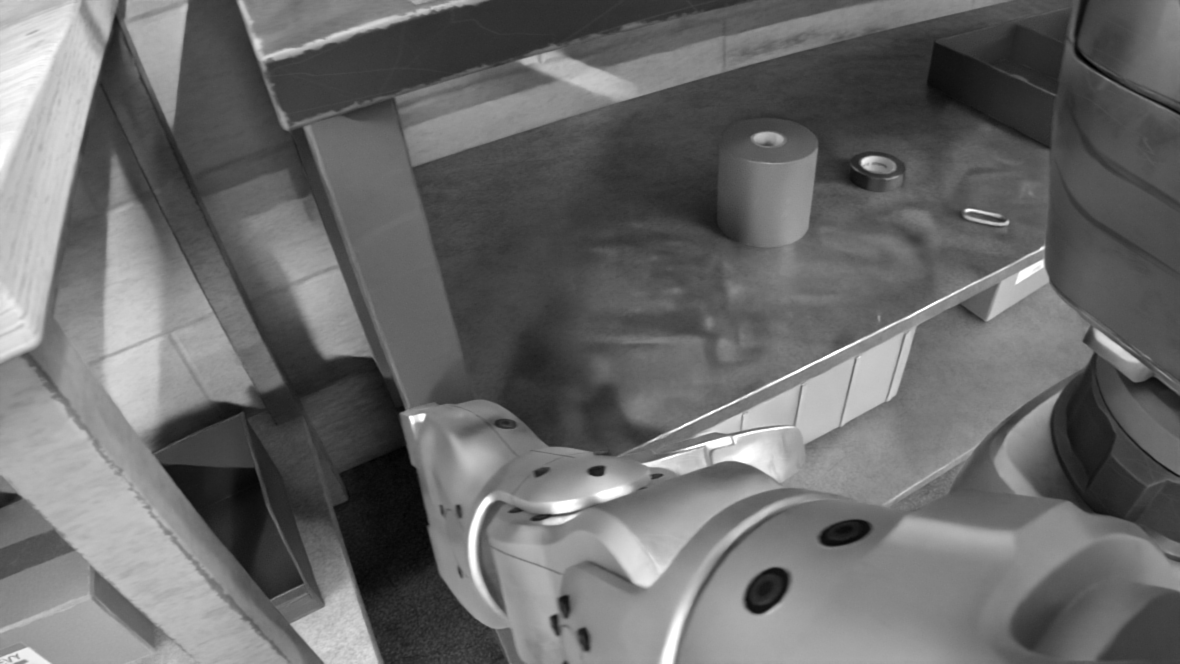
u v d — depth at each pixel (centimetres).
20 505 78.1
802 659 8.1
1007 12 121.9
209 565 35.1
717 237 77.0
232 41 77.1
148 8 70.8
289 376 108.4
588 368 64.7
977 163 83.8
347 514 118.8
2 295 17.9
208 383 102.4
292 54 23.8
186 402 102.5
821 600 9.2
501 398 63.1
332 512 93.1
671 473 20.0
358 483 123.4
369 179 32.2
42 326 19.7
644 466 19.7
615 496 18.2
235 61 78.6
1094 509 22.5
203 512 92.4
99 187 79.3
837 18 114.0
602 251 77.1
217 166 84.9
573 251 77.6
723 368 63.1
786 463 27.6
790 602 9.6
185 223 79.8
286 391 100.6
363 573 110.3
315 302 103.0
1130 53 12.2
